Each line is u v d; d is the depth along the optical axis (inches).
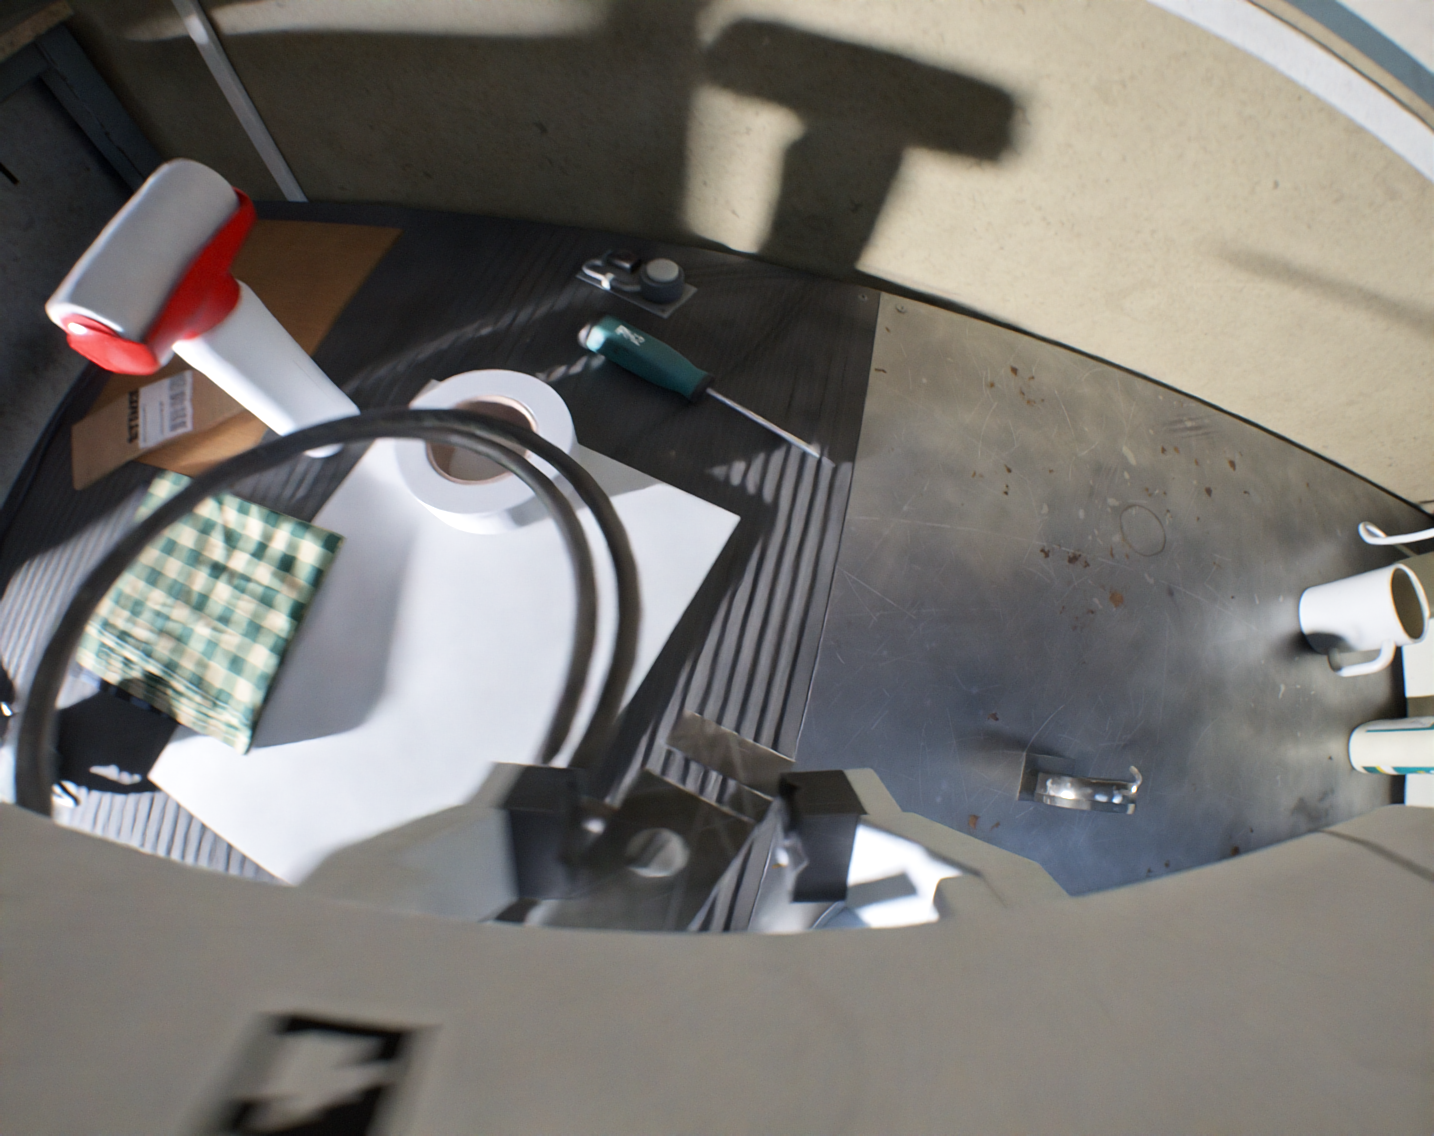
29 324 13.29
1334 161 8.54
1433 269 9.52
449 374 15.36
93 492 12.84
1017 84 10.25
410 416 7.14
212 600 12.08
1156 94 9.18
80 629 4.87
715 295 17.33
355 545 13.27
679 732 3.76
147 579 11.97
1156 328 16.48
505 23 10.79
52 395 15.27
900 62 10.55
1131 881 12.38
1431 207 8.06
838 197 15.24
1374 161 7.95
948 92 11.02
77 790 10.02
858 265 17.86
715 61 11.50
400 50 11.57
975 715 13.67
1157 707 14.23
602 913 2.96
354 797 11.24
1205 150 10.00
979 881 2.07
